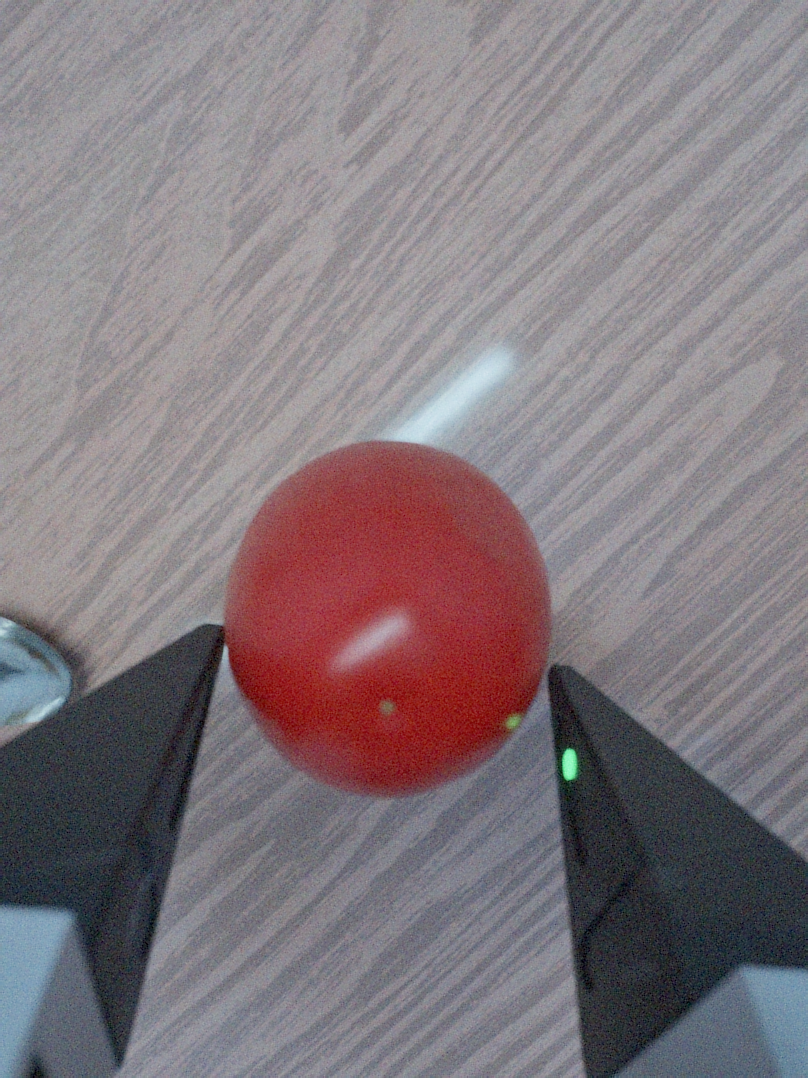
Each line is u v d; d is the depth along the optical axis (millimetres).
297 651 88
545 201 159
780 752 175
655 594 170
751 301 162
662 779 97
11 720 167
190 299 162
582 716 109
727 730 174
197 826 178
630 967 81
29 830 70
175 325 163
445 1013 184
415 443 119
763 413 165
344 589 87
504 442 166
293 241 160
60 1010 55
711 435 165
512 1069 186
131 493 168
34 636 165
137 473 167
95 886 66
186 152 158
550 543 169
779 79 156
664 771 98
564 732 114
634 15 154
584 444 166
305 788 177
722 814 91
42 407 165
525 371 164
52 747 82
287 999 184
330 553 90
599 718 109
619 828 88
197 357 164
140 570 170
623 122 157
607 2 154
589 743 103
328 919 181
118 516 168
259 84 156
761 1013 59
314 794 177
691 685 173
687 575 170
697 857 83
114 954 70
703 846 85
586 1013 90
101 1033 70
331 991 184
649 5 154
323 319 163
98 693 94
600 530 168
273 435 166
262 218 160
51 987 52
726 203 159
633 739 105
